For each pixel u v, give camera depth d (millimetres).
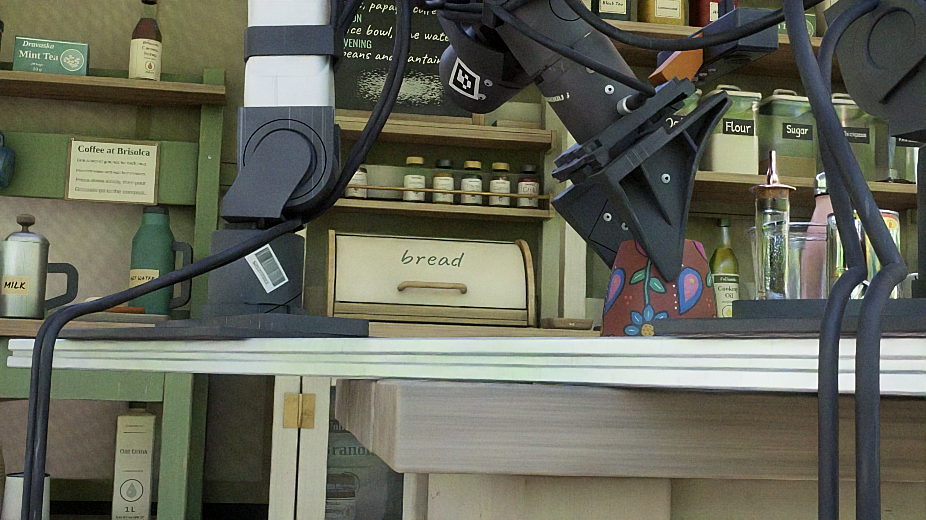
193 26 2411
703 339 422
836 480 313
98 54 2365
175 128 2372
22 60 2188
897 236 818
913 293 431
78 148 2283
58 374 1838
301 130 721
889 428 467
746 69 2493
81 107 2349
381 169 2367
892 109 433
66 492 2283
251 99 723
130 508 2054
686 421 453
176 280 655
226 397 2352
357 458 1964
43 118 2334
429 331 1970
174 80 2337
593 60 648
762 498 508
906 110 427
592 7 2307
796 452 459
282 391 1945
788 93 2402
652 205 701
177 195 2311
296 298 731
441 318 2062
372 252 2096
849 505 514
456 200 2386
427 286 2033
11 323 1811
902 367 375
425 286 2033
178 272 655
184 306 2357
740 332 396
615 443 447
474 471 437
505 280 2103
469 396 439
